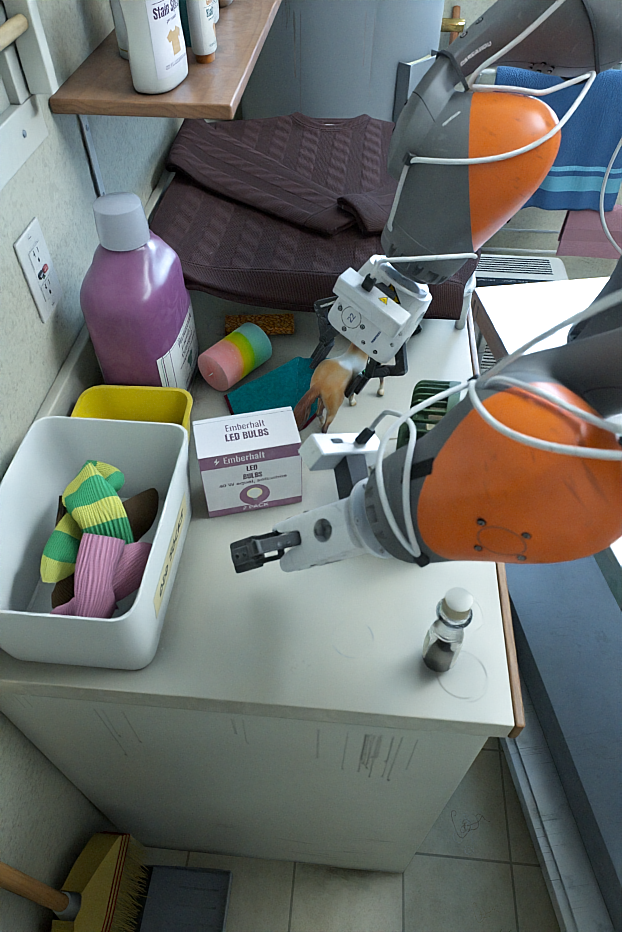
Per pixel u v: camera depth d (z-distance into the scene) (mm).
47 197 841
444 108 636
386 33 1411
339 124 1368
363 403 985
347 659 714
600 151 1684
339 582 779
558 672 1376
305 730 733
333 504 567
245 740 779
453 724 678
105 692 698
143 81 813
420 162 648
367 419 962
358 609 755
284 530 599
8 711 776
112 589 657
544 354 493
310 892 1327
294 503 858
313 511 579
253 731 752
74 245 929
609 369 461
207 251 1036
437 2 1457
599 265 2367
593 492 401
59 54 847
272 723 725
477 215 663
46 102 822
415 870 1352
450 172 639
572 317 335
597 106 1611
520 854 1371
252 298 976
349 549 556
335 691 691
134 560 675
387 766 807
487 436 436
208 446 764
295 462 795
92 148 954
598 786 1228
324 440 580
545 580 1524
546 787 1320
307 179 1177
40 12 792
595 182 1750
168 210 1126
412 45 1463
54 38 831
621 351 444
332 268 1000
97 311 817
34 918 946
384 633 735
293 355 1060
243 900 1318
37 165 810
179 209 1126
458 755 752
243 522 837
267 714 705
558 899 1203
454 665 710
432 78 636
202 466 763
